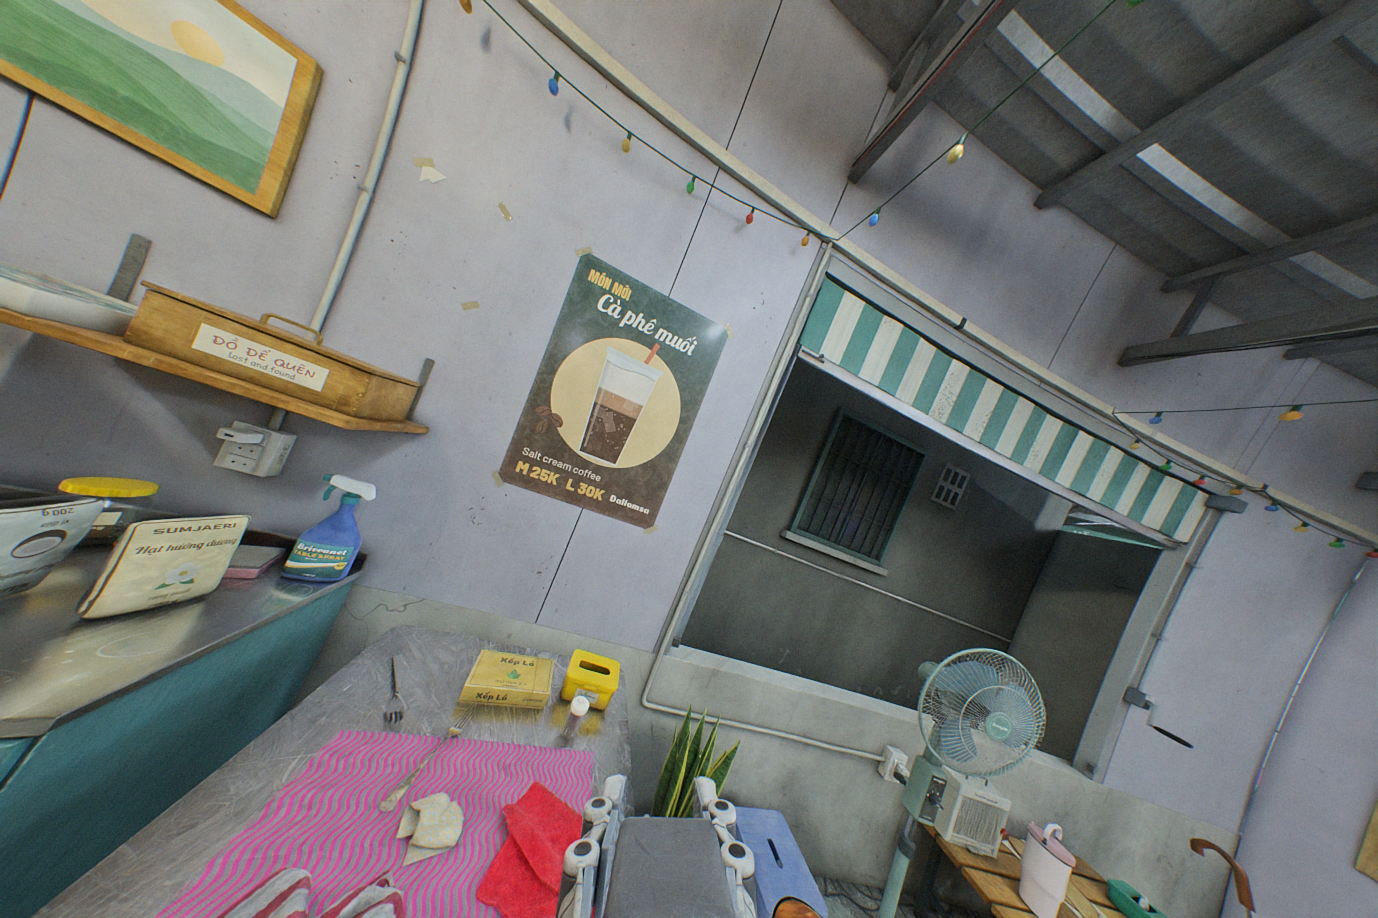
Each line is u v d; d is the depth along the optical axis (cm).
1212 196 126.0
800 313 115.5
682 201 103.8
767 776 133.2
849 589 244.2
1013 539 275.9
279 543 86.7
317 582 82.0
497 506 100.0
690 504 114.4
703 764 110.4
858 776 143.9
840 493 233.1
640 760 119.7
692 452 112.6
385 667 73.2
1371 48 98.5
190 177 80.6
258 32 80.1
